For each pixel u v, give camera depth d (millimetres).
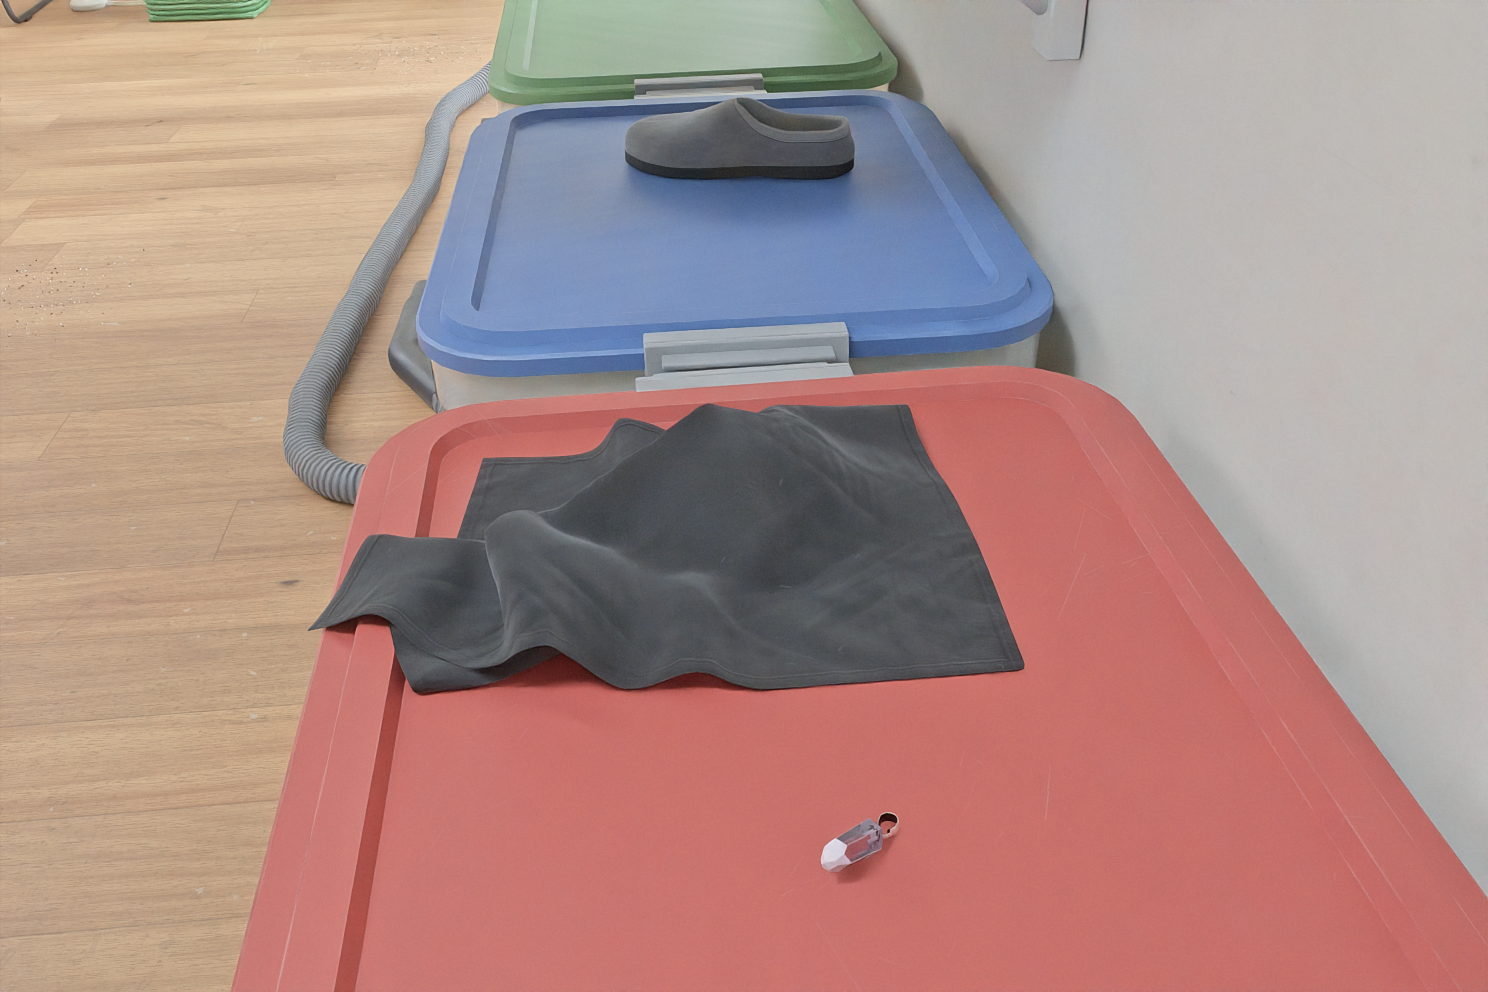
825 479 580
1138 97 709
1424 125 454
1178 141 661
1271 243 571
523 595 496
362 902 416
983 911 411
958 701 493
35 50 2559
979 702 492
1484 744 445
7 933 782
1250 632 511
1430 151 452
